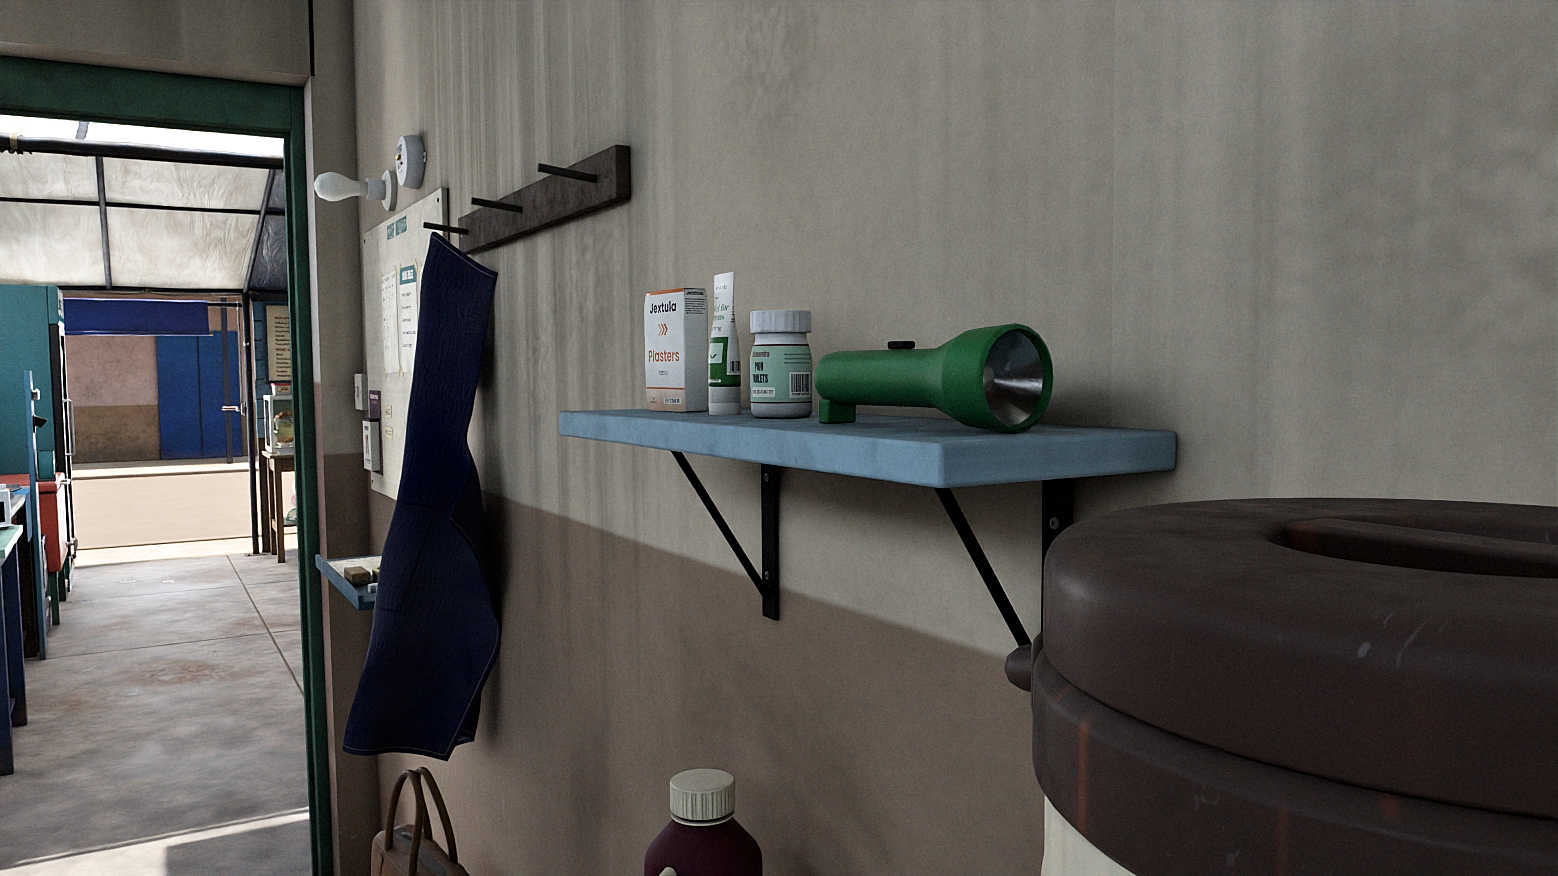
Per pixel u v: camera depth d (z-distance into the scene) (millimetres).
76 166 6151
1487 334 470
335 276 2649
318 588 2781
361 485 2707
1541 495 454
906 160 813
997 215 731
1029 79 700
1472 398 476
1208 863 257
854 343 881
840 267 893
